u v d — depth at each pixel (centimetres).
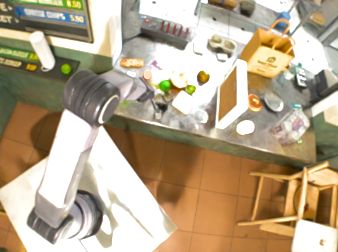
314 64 292.4
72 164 34.8
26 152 166.4
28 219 40.3
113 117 171.3
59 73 98.8
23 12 71.0
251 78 127.0
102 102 30.8
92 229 67.6
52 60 92.1
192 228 172.1
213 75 117.2
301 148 111.4
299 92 132.5
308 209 139.7
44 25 78.6
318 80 137.9
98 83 31.9
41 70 97.4
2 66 92.3
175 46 124.4
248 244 174.4
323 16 298.2
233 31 275.6
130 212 80.6
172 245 163.5
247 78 126.3
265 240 178.3
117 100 35.4
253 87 120.1
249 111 113.0
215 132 104.1
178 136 183.9
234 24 282.5
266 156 191.6
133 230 78.1
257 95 118.5
